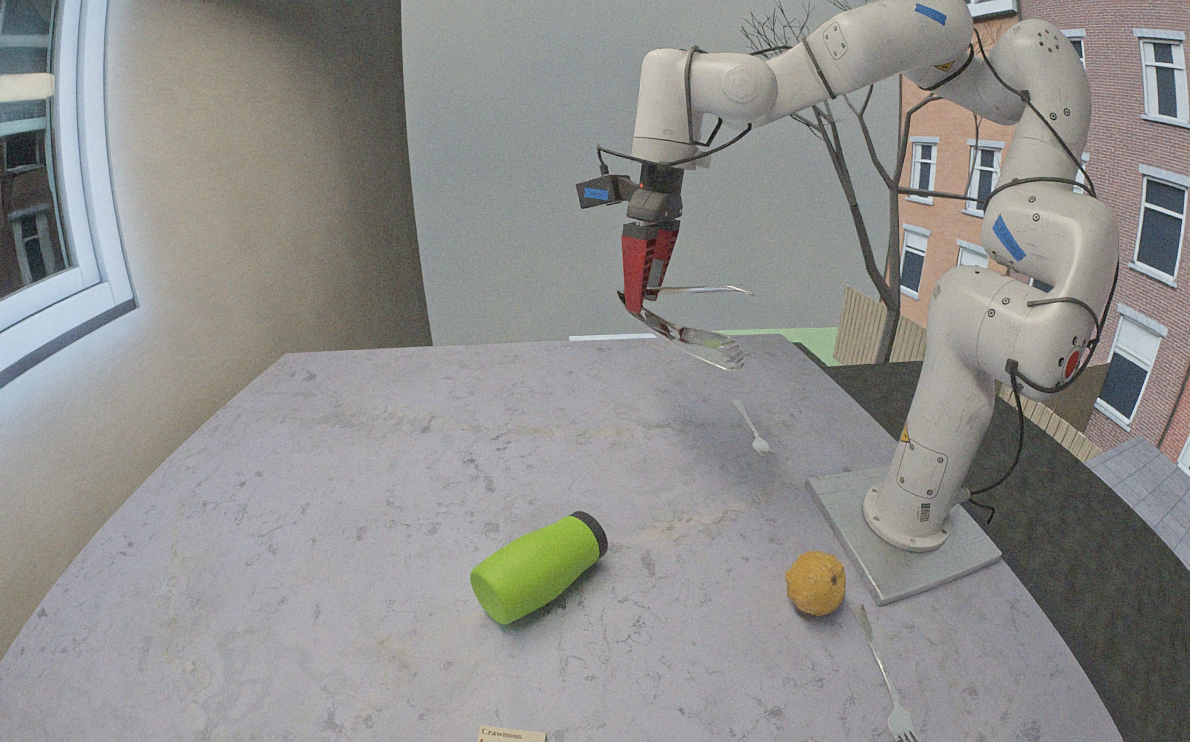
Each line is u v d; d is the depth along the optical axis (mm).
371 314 1813
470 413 754
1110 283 197
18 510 297
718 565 438
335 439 680
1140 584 671
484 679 328
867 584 374
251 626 345
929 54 297
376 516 520
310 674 309
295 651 329
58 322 424
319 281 1376
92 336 499
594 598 411
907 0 277
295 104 1126
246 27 803
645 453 635
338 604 391
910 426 396
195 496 521
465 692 314
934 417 359
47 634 223
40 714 130
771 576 414
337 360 982
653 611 392
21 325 343
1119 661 489
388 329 2003
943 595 337
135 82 505
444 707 299
